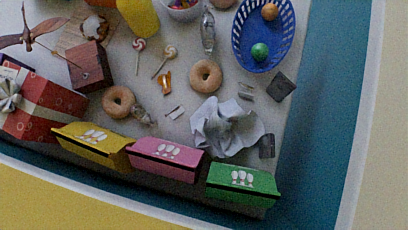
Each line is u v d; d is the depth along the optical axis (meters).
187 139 0.593
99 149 0.422
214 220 0.472
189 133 0.595
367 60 0.455
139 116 0.548
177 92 0.611
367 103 0.421
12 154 0.495
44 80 0.443
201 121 0.538
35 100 0.438
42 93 0.442
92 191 0.404
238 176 0.457
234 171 0.470
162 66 0.621
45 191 0.342
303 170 0.681
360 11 0.548
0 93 0.429
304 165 0.684
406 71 0.337
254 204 0.457
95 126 0.526
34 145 0.597
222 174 0.455
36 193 0.320
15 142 0.600
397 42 0.374
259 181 0.452
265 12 0.595
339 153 0.495
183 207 0.509
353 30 0.569
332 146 0.537
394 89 0.359
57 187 0.381
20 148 0.591
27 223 0.226
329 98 0.627
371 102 0.410
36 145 0.597
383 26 0.428
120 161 0.498
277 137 0.591
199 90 0.592
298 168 0.728
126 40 0.633
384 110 0.374
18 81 0.444
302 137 0.768
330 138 0.559
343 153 0.478
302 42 0.626
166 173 0.463
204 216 0.482
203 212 0.513
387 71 0.389
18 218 0.228
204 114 0.595
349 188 0.409
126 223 0.323
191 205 0.548
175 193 0.576
